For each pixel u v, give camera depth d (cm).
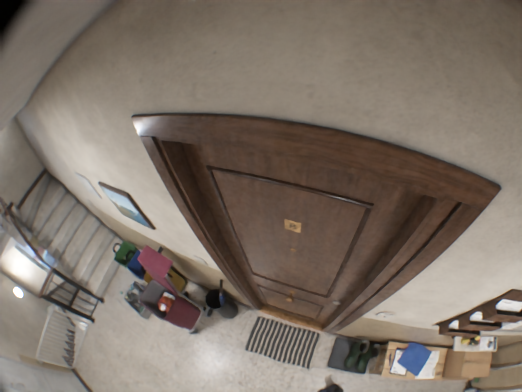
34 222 153.4
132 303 207.3
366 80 25.8
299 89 30.4
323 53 24.5
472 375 101.4
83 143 68.1
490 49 13.6
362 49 22.3
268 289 153.1
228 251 113.9
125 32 23.8
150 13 20.8
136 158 61.8
